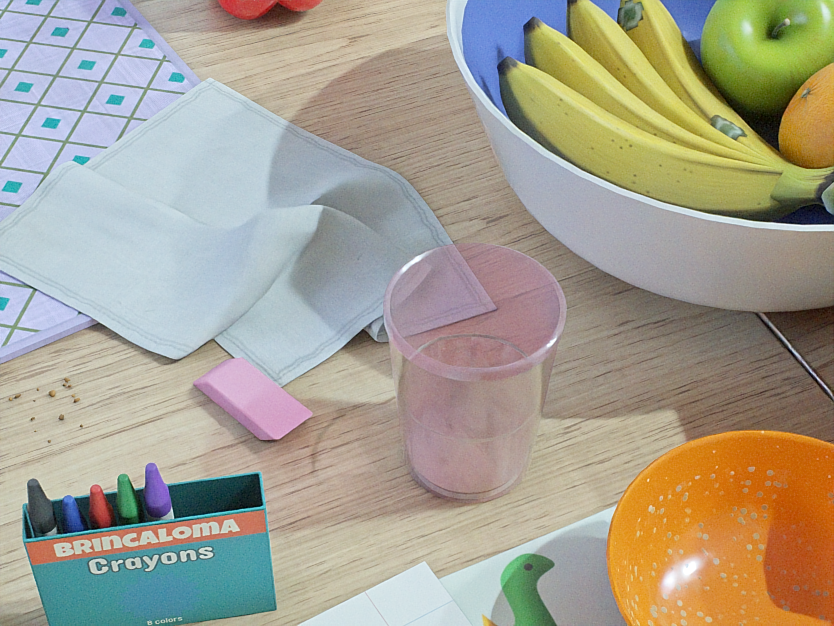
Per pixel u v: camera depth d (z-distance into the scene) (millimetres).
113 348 695
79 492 636
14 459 648
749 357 694
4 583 604
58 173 763
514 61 717
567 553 614
